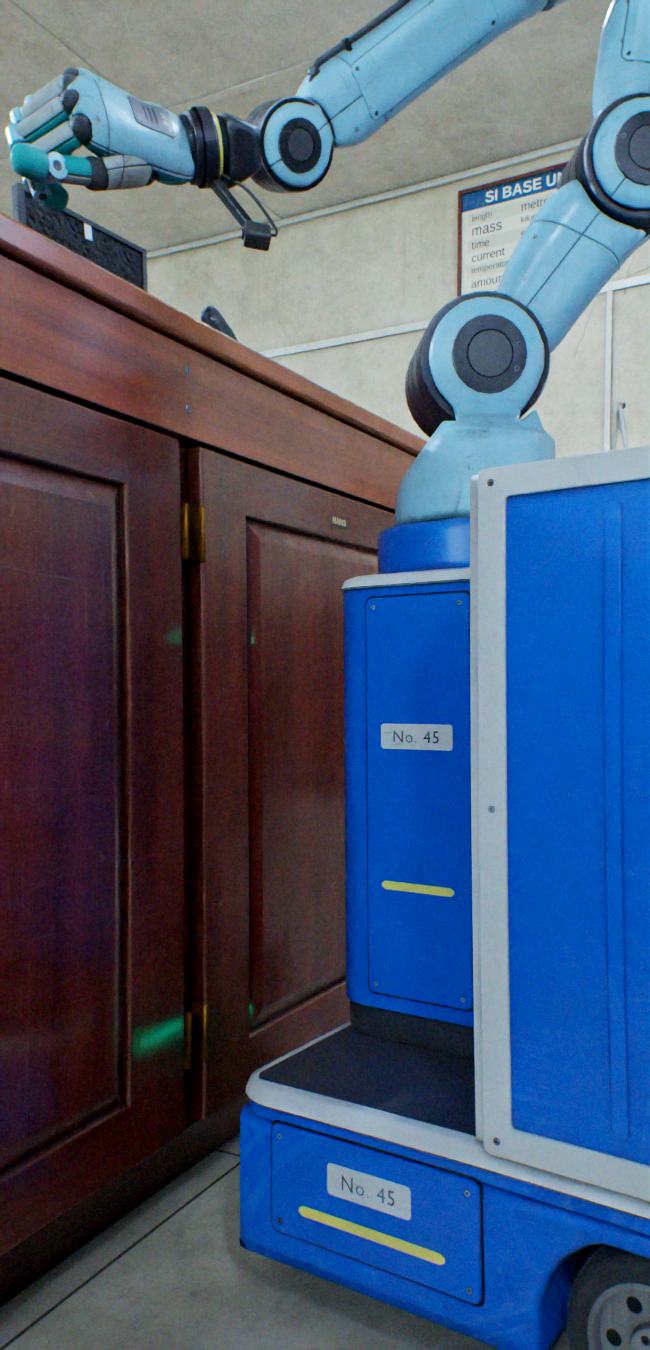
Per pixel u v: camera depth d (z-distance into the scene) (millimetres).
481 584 761
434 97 4535
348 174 5159
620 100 1035
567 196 1042
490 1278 774
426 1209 799
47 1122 862
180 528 1016
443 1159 793
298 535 1228
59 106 937
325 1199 849
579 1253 808
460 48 1051
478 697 764
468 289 5154
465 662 939
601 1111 722
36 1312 905
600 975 720
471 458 994
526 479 741
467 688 938
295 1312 895
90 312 912
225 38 4145
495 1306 773
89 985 902
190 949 1067
